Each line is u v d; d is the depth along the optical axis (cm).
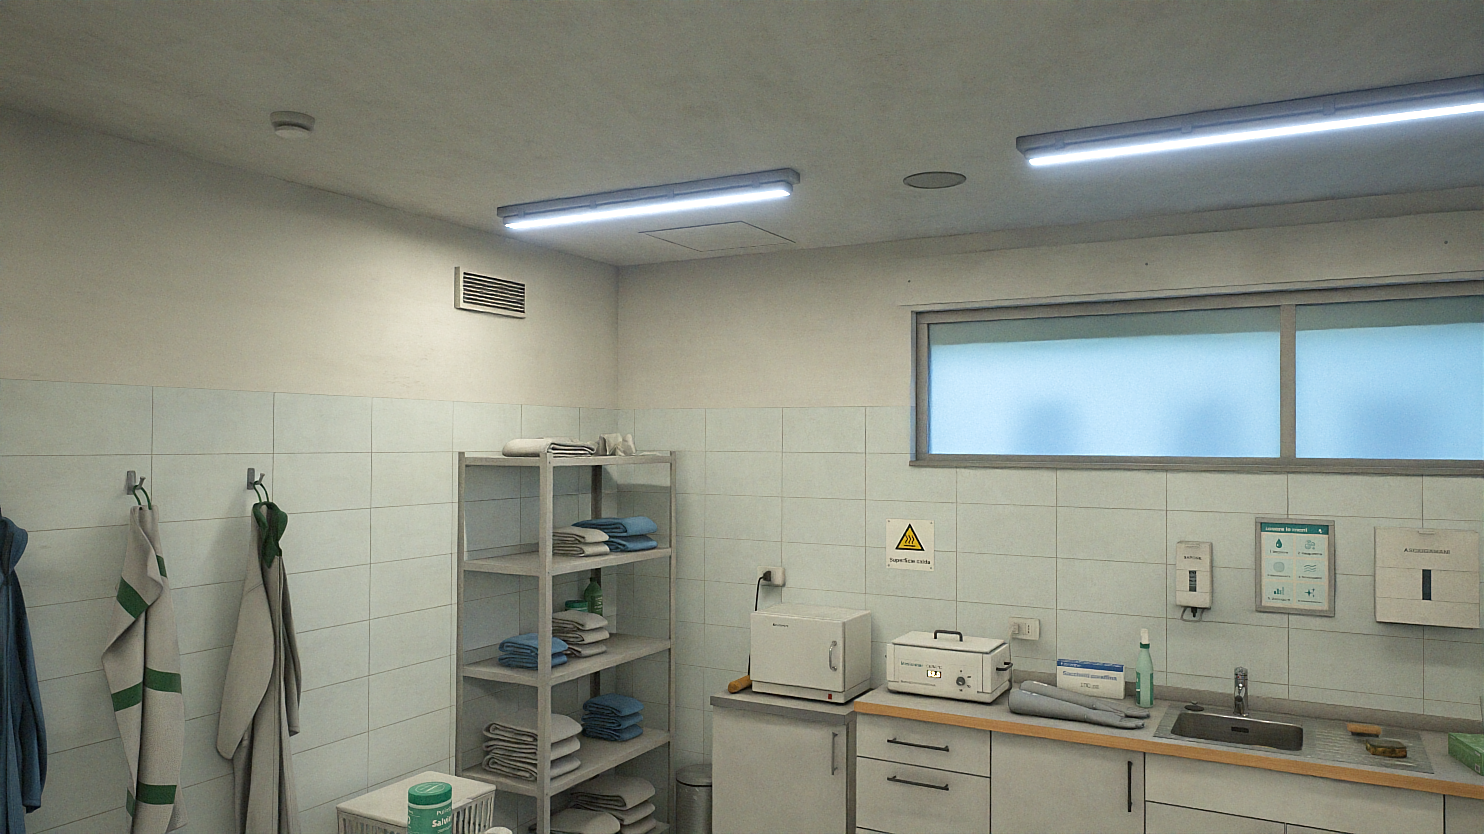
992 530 413.3
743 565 467.4
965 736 358.2
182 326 308.1
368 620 368.8
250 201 328.0
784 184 321.5
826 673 408.1
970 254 417.6
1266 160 308.9
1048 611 402.2
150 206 299.7
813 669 410.8
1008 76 239.1
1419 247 344.3
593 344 485.4
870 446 438.9
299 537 343.7
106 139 288.7
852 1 198.8
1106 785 335.6
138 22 210.7
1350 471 352.8
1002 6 200.7
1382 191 346.0
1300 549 360.6
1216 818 319.9
